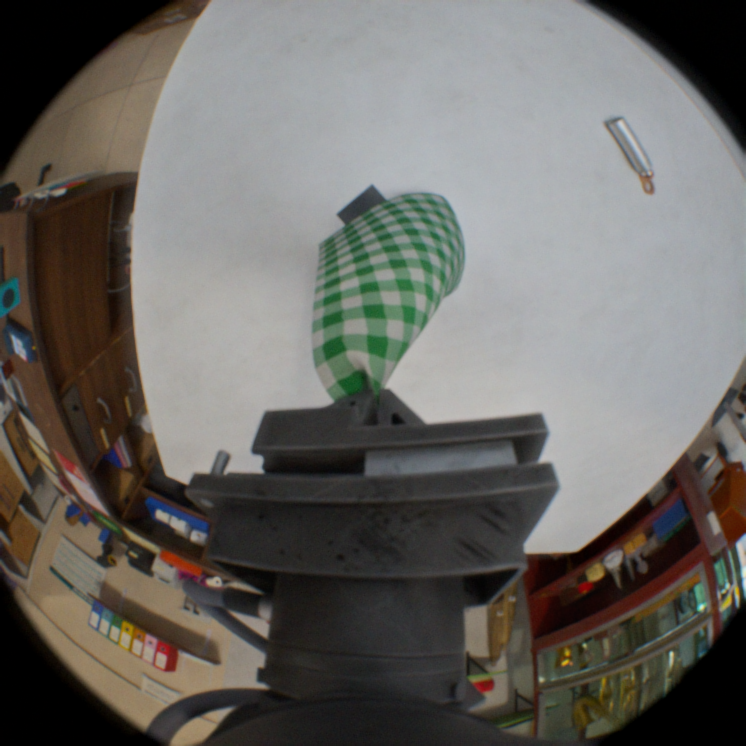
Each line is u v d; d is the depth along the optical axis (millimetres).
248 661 1063
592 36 128
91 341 765
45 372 507
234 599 83
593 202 302
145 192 311
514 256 360
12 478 664
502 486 70
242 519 75
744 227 214
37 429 687
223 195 327
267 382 490
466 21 174
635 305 373
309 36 199
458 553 63
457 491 72
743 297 303
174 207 330
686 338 389
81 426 756
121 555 1123
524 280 377
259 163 306
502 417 87
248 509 78
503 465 78
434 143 290
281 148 296
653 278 343
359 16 180
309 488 78
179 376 495
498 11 149
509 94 238
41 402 582
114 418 962
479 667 1249
